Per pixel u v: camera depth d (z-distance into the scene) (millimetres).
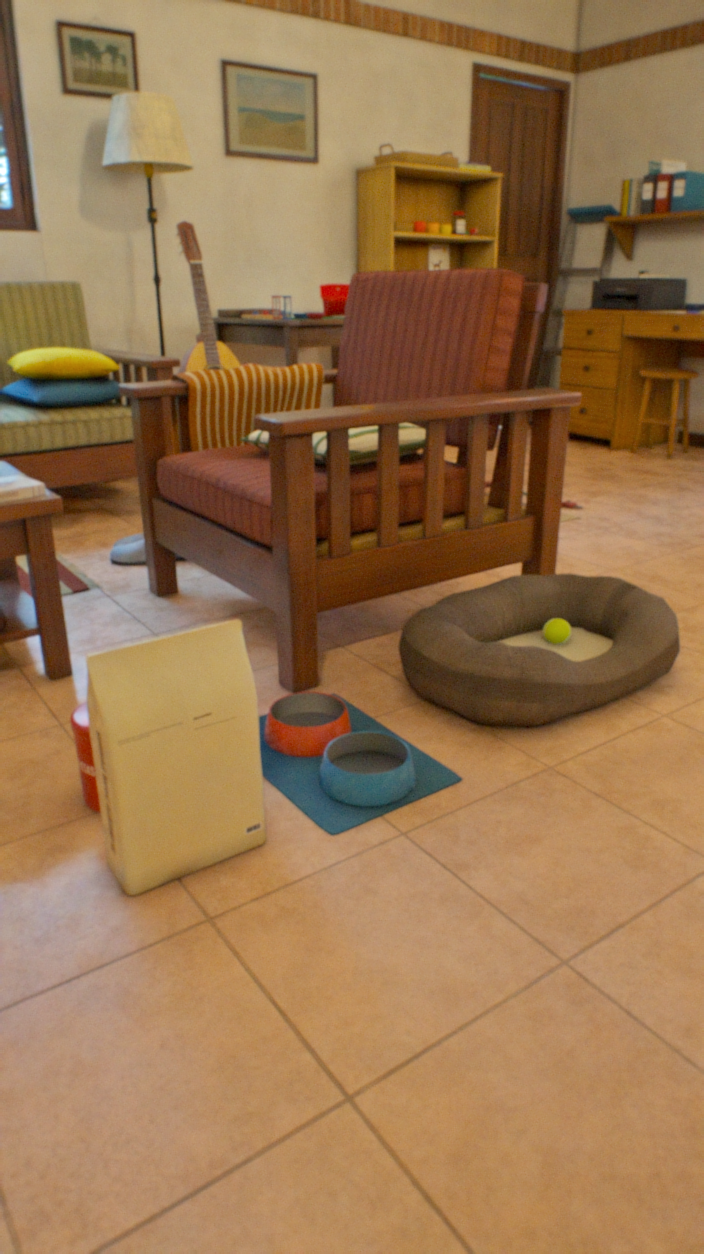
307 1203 807
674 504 3494
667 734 1679
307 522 1728
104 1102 911
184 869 1268
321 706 1742
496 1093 923
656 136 4564
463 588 2508
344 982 1077
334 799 1463
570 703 1673
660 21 4381
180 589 2506
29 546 1793
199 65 3667
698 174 4268
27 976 1084
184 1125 886
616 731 1692
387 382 2290
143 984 1073
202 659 1212
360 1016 1025
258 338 3738
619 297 4775
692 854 1319
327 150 4148
